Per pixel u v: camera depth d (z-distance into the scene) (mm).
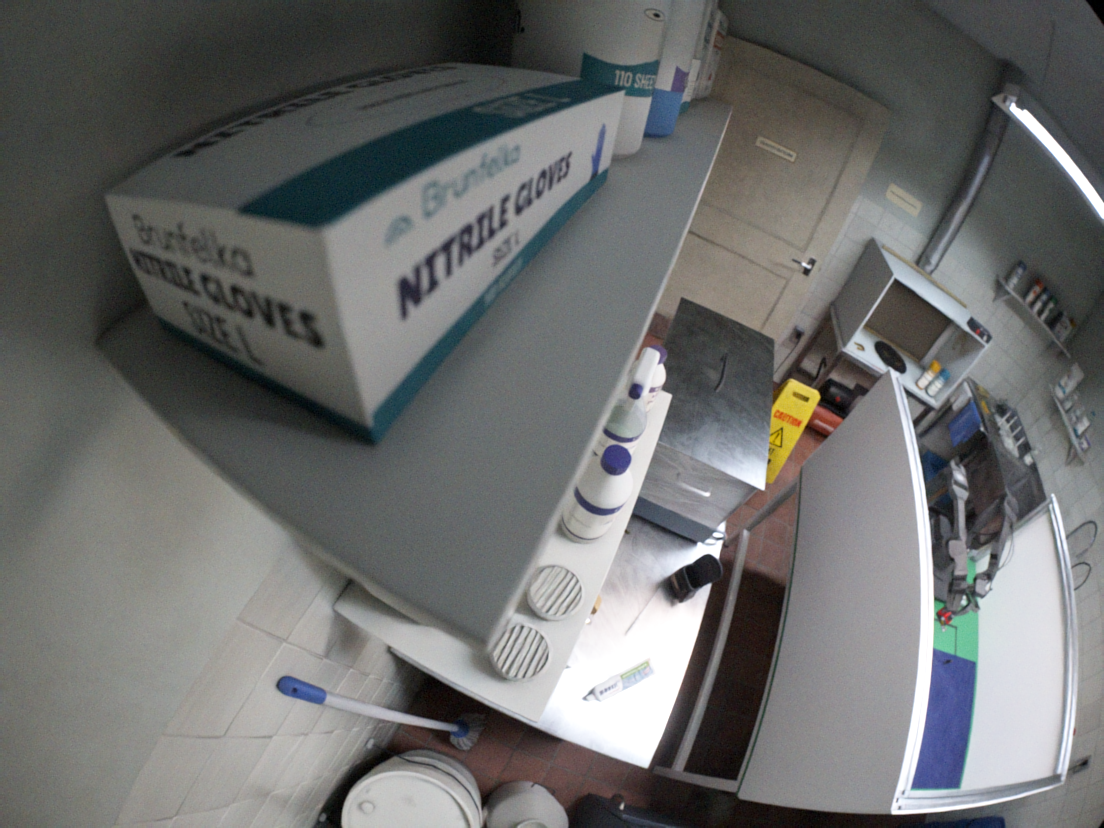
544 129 131
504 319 157
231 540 284
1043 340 1303
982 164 995
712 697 1547
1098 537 654
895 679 533
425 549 102
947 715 799
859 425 1127
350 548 100
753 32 1350
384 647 794
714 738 1427
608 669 881
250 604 330
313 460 114
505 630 483
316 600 454
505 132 108
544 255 188
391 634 487
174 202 76
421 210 90
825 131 1461
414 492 111
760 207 1959
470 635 91
